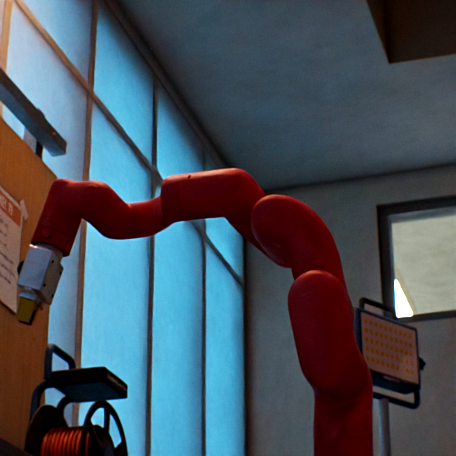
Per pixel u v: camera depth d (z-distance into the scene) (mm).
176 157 4698
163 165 4529
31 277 2221
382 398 3002
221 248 5137
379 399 3003
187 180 2197
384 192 5408
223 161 5324
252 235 2244
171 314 4406
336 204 5456
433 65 4617
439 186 5340
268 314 5344
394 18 4684
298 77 4699
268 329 5316
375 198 5410
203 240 4892
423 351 5067
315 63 4607
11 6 3387
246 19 4342
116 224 2286
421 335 5097
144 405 4016
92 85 3921
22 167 3113
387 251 5320
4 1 3351
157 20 4345
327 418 1941
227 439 4876
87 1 3976
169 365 4314
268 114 4957
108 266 3868
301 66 4627
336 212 5440
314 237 2065
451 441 4881
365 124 5032
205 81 4724
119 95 4164
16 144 3095
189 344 4561
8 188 3018
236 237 5390
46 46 3601
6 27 3339
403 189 5386
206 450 4591
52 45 3642
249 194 2172
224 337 5019
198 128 5017
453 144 5187
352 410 1946
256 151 5244
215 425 4743
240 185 2162
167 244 4460
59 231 2262
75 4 3871
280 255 2151
